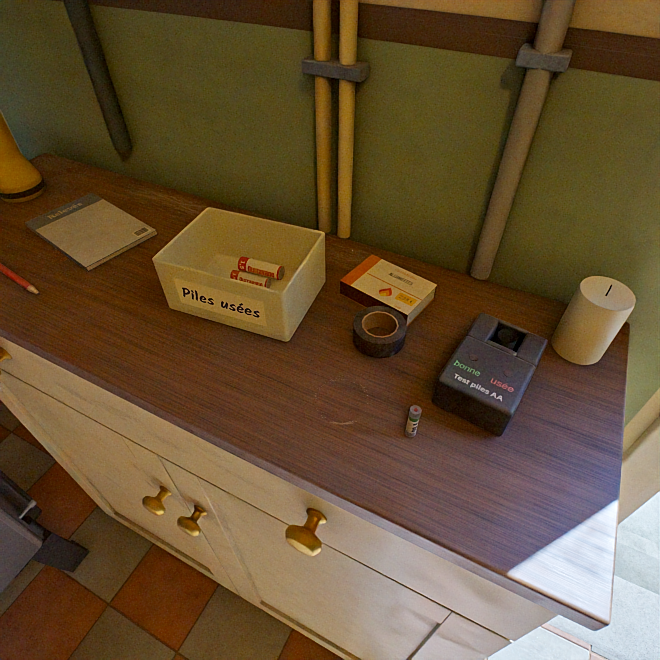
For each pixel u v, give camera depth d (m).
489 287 0.460
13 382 0.599
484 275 0.463
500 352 0.354
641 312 0.429
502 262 0.463
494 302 0.444
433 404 0.360
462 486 0.312
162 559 1.074
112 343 0.404
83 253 0.488
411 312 0.412
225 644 0.955
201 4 0.426
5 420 1.340
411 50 0.371
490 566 0.276
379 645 0.675
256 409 0.356
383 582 0.431
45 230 0.519
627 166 0.355
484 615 0.366
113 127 0.564
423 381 0.376
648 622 0.979
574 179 0.379
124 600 1.011
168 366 0.386
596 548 0.283
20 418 0.758
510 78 0.352
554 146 0.370
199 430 0.348
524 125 0.352
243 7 0.410
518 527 0.293
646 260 0.395
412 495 0.308
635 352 0.460
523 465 0.323
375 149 0.445
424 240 0.489
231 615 0.993
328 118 0.432
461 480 0.315
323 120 0.432
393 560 0.377
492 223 0.419
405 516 0.298
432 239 0.484
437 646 0.497
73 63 0.551
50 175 0.624
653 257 0.391
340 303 0.442
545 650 0.948
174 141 0.561
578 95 0.339
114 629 0.971
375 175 0.464
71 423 0.634
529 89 0.335
